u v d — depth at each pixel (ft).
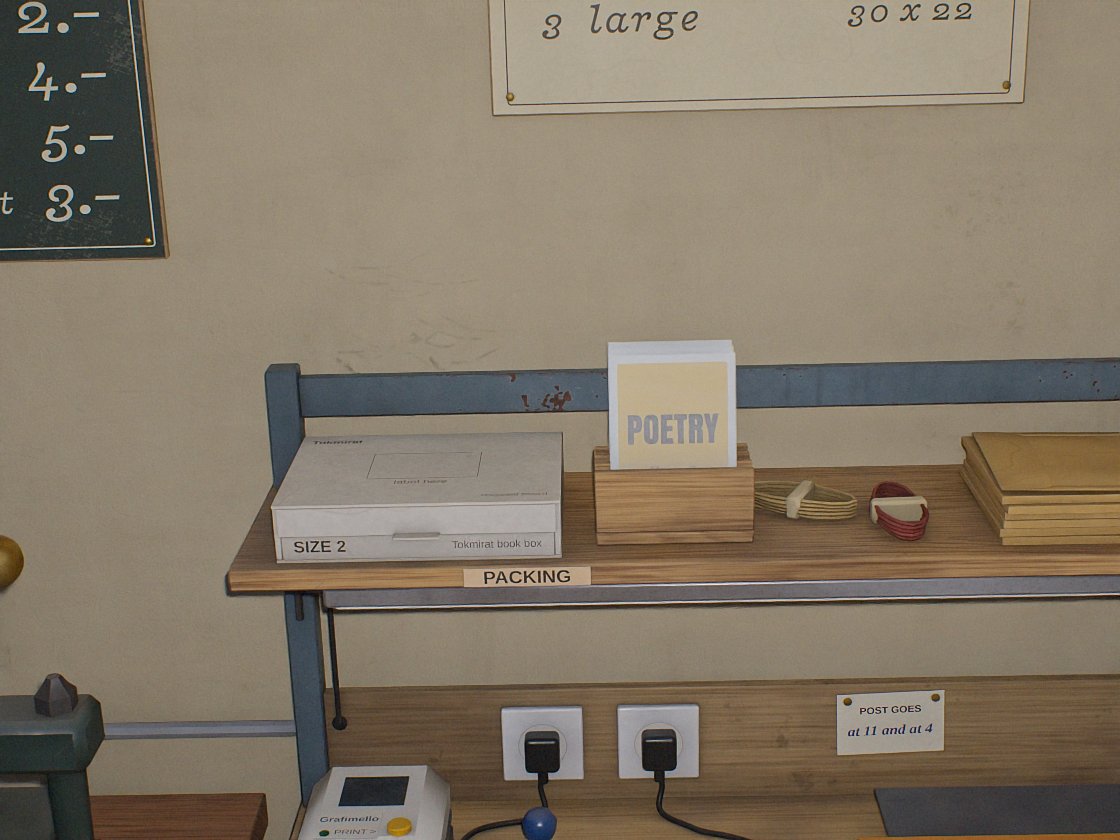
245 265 5.305
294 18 5.055
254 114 5.150
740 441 5.480
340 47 5.081
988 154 5.166
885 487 5.071
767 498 4.990
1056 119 5.129
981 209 5.222
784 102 5.085
